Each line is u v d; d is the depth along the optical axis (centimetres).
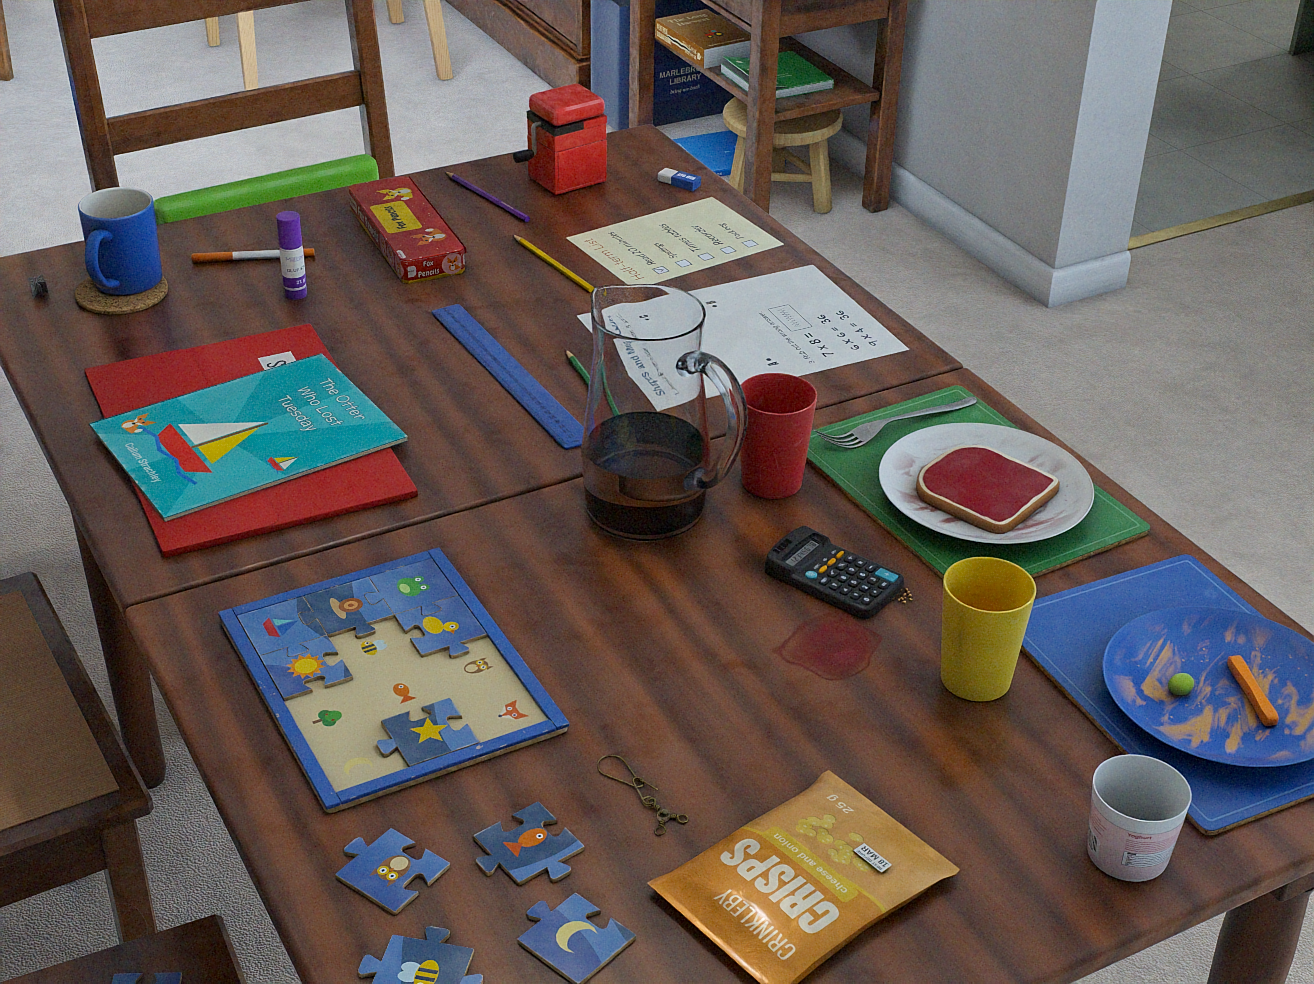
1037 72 348.2
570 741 148.1
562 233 220.5
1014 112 357.4
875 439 183.9
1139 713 149.2
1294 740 147.4
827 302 207.7
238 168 407.2
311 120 428.9
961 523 171.2
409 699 151.2
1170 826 132.9
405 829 139.8
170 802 247.1
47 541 294.2
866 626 160.7
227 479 175.1
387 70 454.0
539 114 225.5
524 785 143.9
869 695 153.3
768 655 157.3
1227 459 319.2
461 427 185.5
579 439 183.5
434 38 442.6
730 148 416.6
